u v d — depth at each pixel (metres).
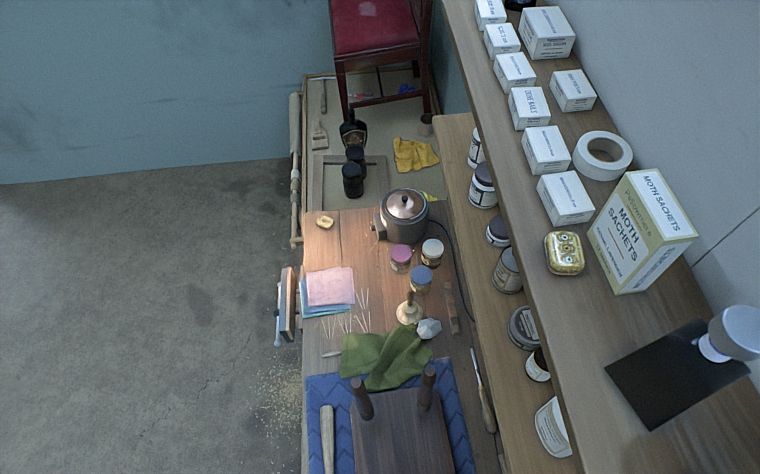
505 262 0.838
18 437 2.033
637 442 0.458
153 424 2.041
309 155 2.081
